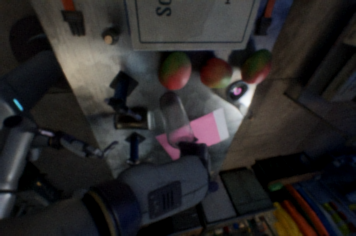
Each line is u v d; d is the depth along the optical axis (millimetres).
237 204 2543
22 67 779
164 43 316
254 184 2830
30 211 1936
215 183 251
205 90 596
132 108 577
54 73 925
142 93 544
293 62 1679
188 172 174
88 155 502
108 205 121
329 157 3948
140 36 298
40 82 796
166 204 160
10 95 547
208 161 234
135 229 131
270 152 3012
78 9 360
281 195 3121
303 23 1409
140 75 499
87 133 1703
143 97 556
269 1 434
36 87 762
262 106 2051
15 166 389
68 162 1943
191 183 175
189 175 174
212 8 294
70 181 2213
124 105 398
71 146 495
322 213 2628
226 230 2436
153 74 506
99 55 434
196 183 179
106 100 373
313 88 1692
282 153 3164
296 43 1531
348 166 3845
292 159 3298
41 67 848
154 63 483
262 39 509
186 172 173
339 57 1476
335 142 3391
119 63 460
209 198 2603
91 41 407
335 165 3522
